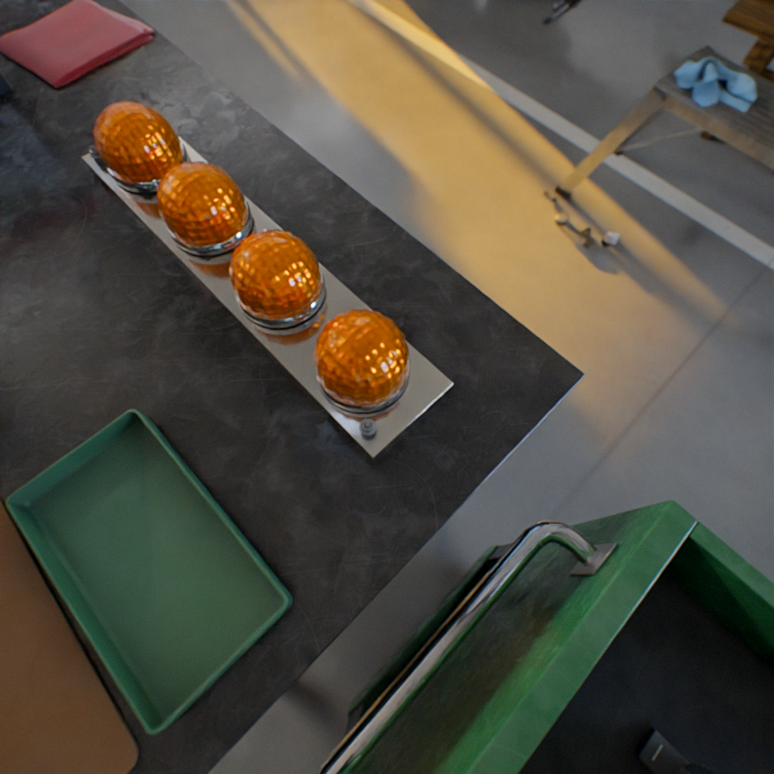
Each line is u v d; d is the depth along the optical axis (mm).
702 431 1480
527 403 451
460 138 2026
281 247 402
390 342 372
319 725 1127
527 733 345
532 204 1873
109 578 372
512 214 1847
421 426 437
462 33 2357
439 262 520
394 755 494
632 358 1585
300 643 359
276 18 2365
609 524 513
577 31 2394
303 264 409
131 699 321
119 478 406
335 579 379
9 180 553
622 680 442
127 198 510
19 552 378
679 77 1425
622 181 1943
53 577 351
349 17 2388
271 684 348
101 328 472
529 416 445
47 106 610
